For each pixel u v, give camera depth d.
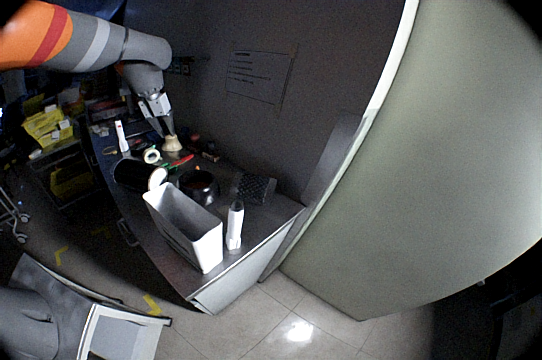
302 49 0.292
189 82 0.567
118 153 0.550
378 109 0.391
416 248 0.494
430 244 0.453
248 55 0.370
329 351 0.745
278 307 0.982
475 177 0.293
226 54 0.407
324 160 0.404
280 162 0.493
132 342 0.432
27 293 0.131
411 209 0.463
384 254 0.595
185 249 0.264
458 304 0.945
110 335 0.414
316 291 1.040
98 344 0.347
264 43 0.329
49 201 1.104
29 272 0.196
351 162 0.532
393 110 0.377
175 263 0.311
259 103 0.436
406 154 0.410
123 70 0.300
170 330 0.726
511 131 0.171
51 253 0.775
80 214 1.146
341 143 0.357
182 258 0.323
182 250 0.286
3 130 0.649
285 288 1.098
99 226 1.130
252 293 1.036
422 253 0.483
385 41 0.193
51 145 0.712
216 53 0.424
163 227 0.271
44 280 0.212
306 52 0.292
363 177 0.529
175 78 0.610
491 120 0.206
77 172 1.118
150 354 0.467
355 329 0.874
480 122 0.232
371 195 0.537
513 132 0.167
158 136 0.658
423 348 0.657
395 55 0.234
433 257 0.456
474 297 0.970
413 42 0.239
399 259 0.557
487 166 0.258
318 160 0.415
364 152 0.489
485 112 0.210
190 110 0.646
